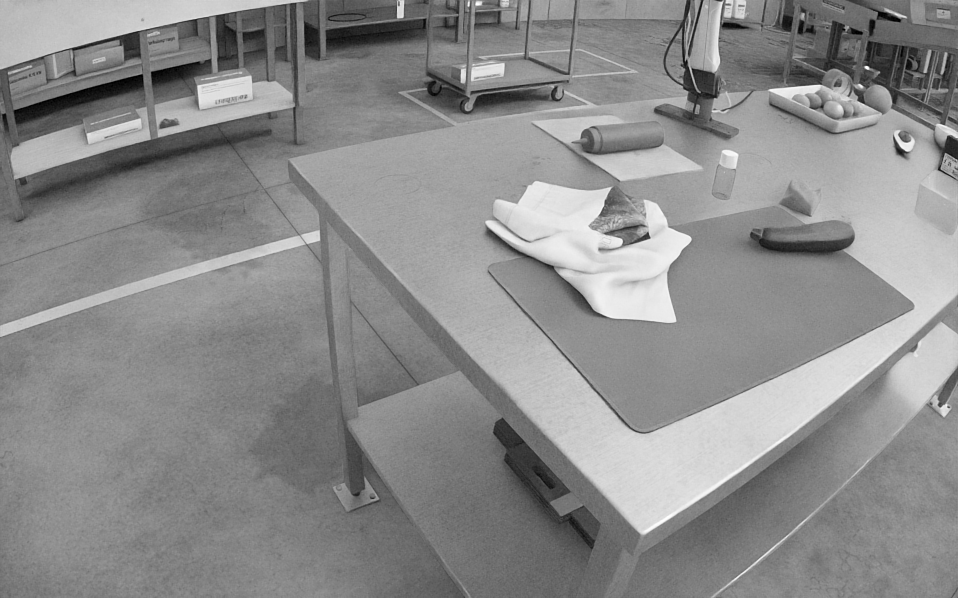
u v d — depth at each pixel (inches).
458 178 43.78
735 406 27.30
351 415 58.08
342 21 196.90
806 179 49.15
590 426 26.12
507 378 28.21
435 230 37.99
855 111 66.61
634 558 27.45
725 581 45.68
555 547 48.44
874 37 176.27
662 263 34.32
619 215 37.69
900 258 39.71
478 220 39.20
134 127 119.25
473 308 32.12
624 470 24.29
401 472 53.80
